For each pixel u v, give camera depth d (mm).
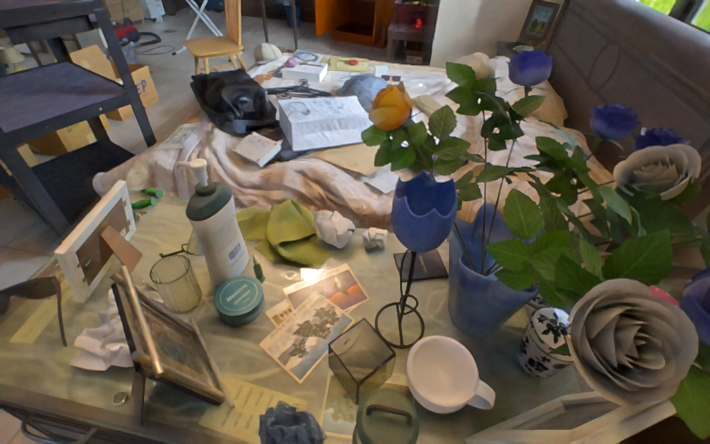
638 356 221
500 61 2186
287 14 4876
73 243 591
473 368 532
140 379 490
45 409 536
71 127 2335
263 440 501
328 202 1408
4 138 1296
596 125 550
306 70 2244
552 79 2186
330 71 2409
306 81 2184
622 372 223
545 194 545
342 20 4735
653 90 1276
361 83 1971
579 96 1803
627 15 1549
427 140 540
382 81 2036
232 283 666
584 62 1830
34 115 1425
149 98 2969
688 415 259
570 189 549
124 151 2100
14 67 3216
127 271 486
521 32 2805
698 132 1047
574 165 529
